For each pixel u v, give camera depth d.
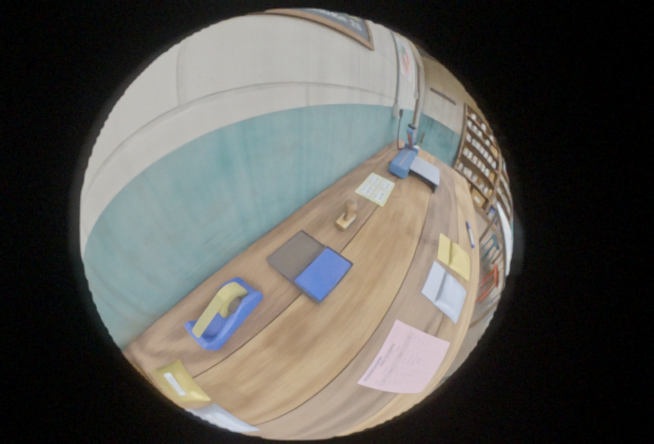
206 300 0.284
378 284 0.304
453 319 0.201
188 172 0.189
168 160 0.155
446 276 0.279
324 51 0.194
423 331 0.214
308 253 0.358
